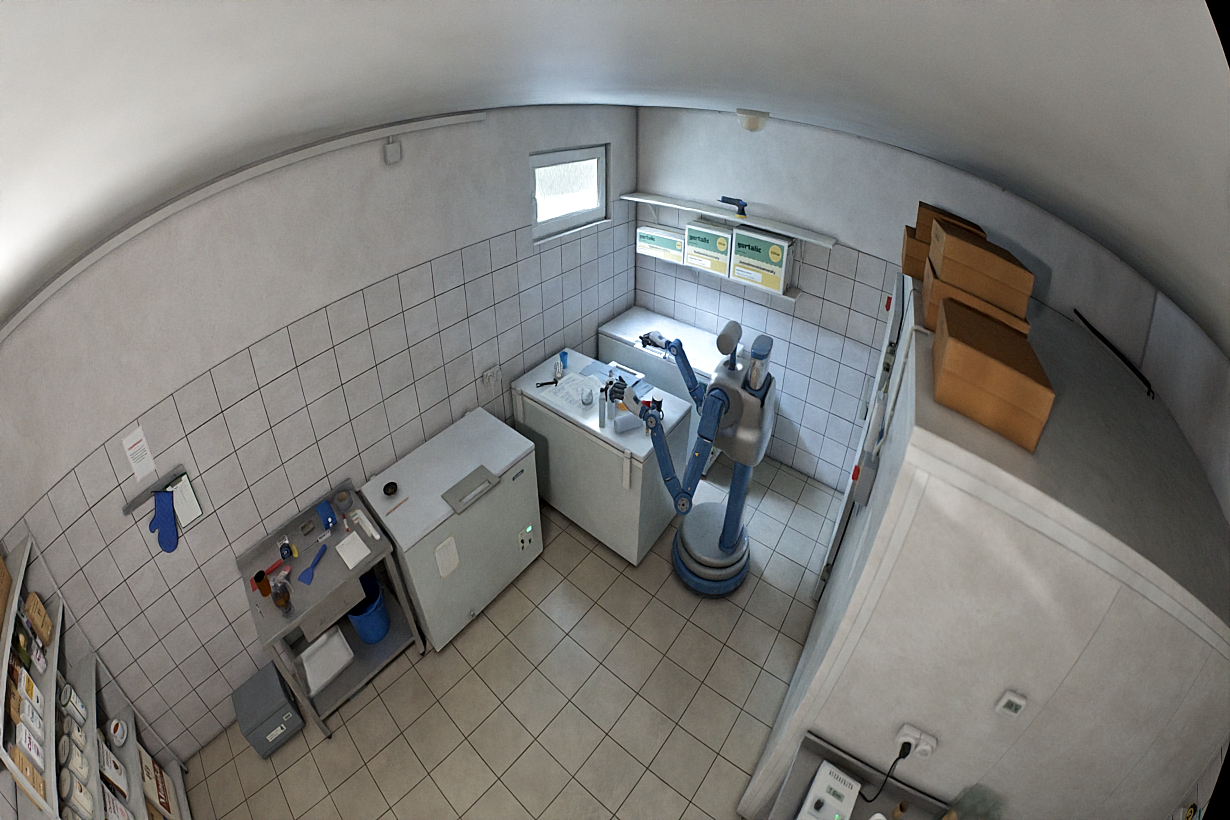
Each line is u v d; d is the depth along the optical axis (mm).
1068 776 522
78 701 691
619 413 3089
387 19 235
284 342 1948
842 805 1013
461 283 2845
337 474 2405
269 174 1640
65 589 873
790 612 2793
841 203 2916
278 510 2099
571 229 3675
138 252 1144
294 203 1801
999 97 209
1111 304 1400
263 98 335
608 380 3179
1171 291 446
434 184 2468
